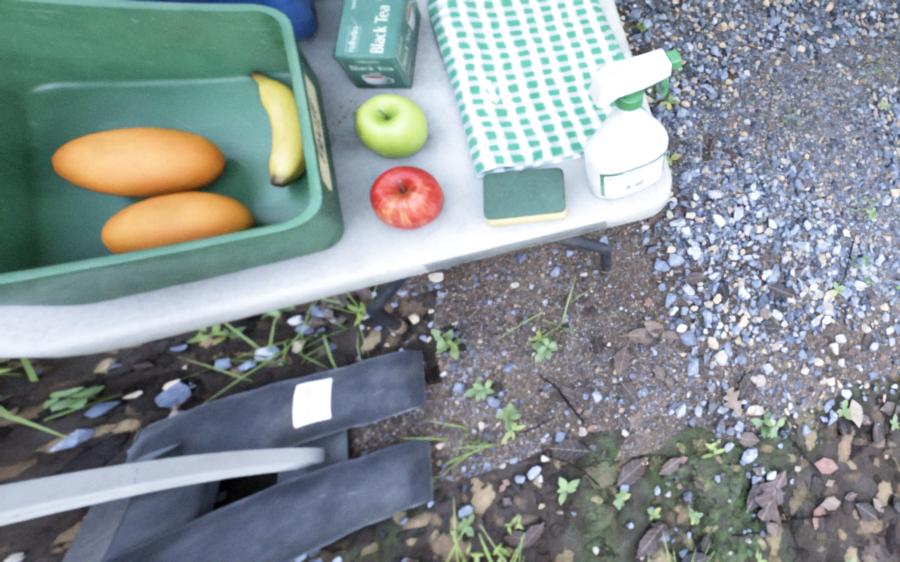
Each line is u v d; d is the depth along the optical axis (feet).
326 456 3.953
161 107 2.414
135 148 2.138
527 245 2.638
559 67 2.933
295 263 2.287
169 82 2.454
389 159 2.543
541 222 2.600
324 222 2.175
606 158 2.392
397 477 3.812
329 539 3.683
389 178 2.309
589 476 4.283
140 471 2.795
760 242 5.465
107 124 2.358
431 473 3.992
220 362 4.082
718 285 5.168
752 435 4.718
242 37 2.385
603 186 2.578
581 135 2.799
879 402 5.116
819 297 5.376
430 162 2.584
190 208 2.094
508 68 2.856
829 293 5.390
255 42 2.416
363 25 2.516
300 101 2.202
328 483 3.722
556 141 2.752
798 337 5.168
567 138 2.773
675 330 4.914
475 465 4.162
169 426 3.735
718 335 4.983
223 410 3.787
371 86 2.635
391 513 3.778
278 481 3.867
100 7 2.205
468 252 2.485
